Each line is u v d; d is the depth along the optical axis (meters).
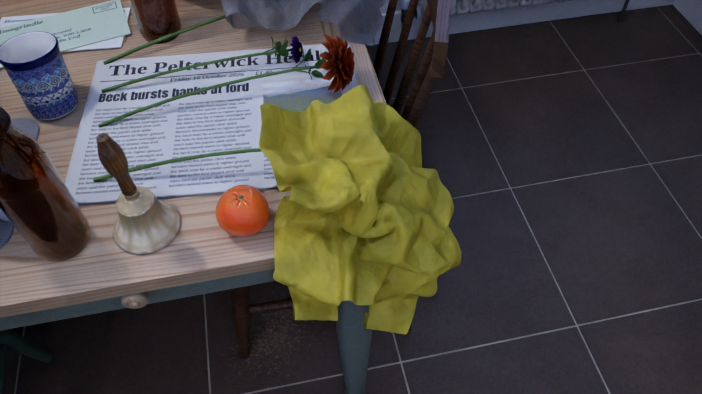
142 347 1.427
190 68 0.876
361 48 0.939
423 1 1.936
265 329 1.453
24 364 1.403
